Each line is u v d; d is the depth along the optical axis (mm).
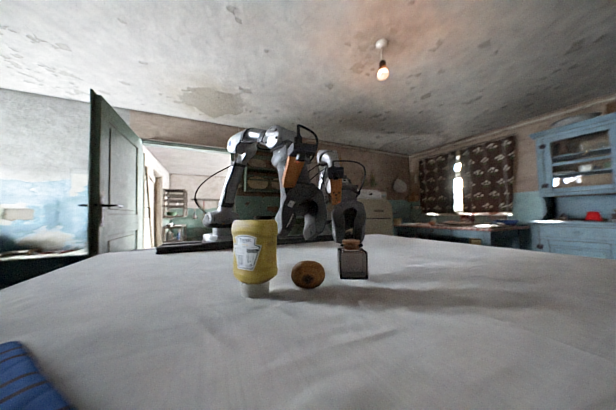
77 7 1010
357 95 1792
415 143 3037
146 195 2376
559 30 1174
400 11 1052
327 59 1372
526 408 124
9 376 145
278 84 1625
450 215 2990
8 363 158
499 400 129
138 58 1340
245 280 295
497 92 1776
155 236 3665
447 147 3046
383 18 1086
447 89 1721
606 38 1233
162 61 1370
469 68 1474
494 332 203
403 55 1344
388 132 2619
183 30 1144
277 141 462
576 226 1687
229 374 154
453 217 2972
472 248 678
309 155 321
